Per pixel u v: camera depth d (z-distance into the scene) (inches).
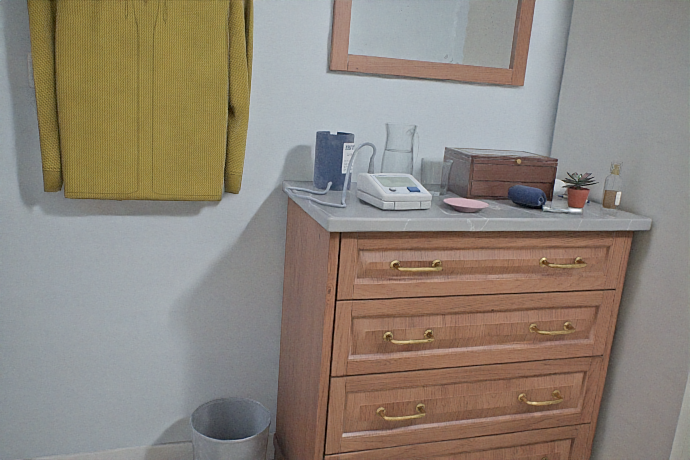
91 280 60.92
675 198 55.47
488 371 57.34
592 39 65.84
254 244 65.11
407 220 49.45
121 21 53.37
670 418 56.04
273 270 66.49
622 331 61.71
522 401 59.38
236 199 63.32
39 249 58.73
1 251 57.76
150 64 54.67
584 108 67.06
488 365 57.21
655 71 57.65
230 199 63.13
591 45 65.99
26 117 55.61
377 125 65.97
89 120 54.09
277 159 63.58
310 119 63.59
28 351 60.78
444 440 58.00
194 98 56.48
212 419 65.36
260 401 69.95
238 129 58.42
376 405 54.53
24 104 55.30
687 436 58.95
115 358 63.62
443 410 56.92
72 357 62.24
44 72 52.12
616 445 62.53
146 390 65.50
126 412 65.43
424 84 66.44
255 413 65.60
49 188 54.62
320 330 51.92
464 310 54.83
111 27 53.29
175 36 54.74
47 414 62.92
